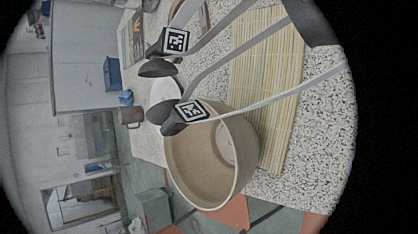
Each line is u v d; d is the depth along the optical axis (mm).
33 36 3212
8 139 3430
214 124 307
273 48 211
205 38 96
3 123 3218
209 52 324
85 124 4092
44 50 3941
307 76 185
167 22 421
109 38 2206
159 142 574
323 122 176
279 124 214
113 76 1813
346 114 151
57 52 1843
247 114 260
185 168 297
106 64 1830
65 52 1893
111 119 4884
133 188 3825
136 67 683
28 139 3707
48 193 14937
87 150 4057
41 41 3507
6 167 3017
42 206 3692
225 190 242
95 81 2068
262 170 255
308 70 183
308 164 194
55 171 3975
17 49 3462
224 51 292
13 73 3583
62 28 1882
